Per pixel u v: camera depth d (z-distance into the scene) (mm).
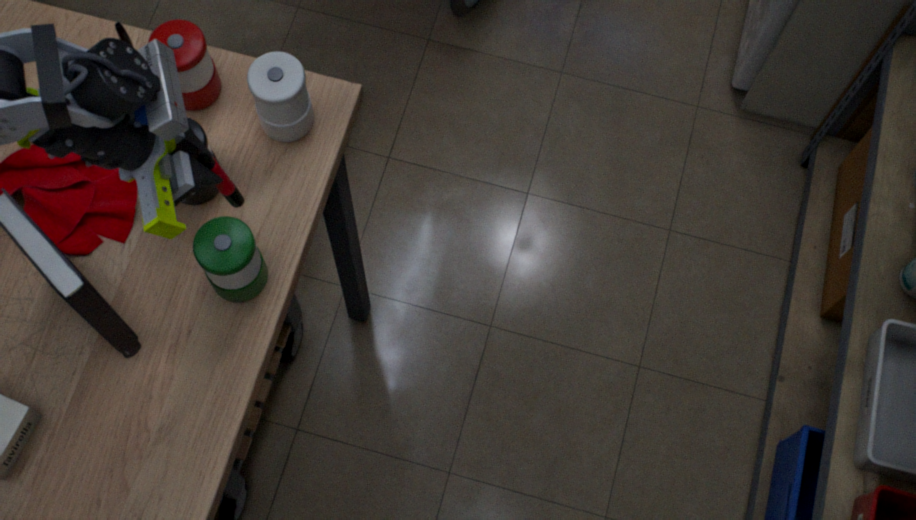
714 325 2227
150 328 1270
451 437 2134
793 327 2123
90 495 1198
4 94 832
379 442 2129
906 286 1712
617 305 2240
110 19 2475
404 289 2246
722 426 2150
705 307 2241
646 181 2344
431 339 2207
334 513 2078
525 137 2379
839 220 2149
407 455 2120
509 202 2322
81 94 852
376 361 2189
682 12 2504
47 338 1263
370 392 2165
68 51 874
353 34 2469
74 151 914
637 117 2401
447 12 2495
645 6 2508
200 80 1319
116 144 923
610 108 2409
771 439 2041
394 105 2404
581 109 2407
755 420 2155
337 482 2099
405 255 2274
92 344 1261
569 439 2136
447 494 2094
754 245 2293
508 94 2418
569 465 2118
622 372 2188
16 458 1209
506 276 2260
